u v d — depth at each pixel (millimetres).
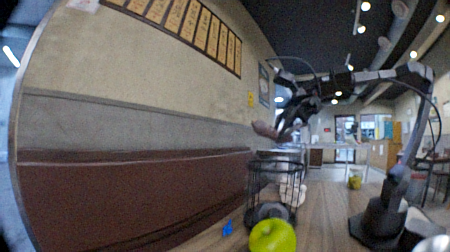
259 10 1419
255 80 1557
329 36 1632
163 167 532
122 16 358
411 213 148
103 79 366
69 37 191
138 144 515
